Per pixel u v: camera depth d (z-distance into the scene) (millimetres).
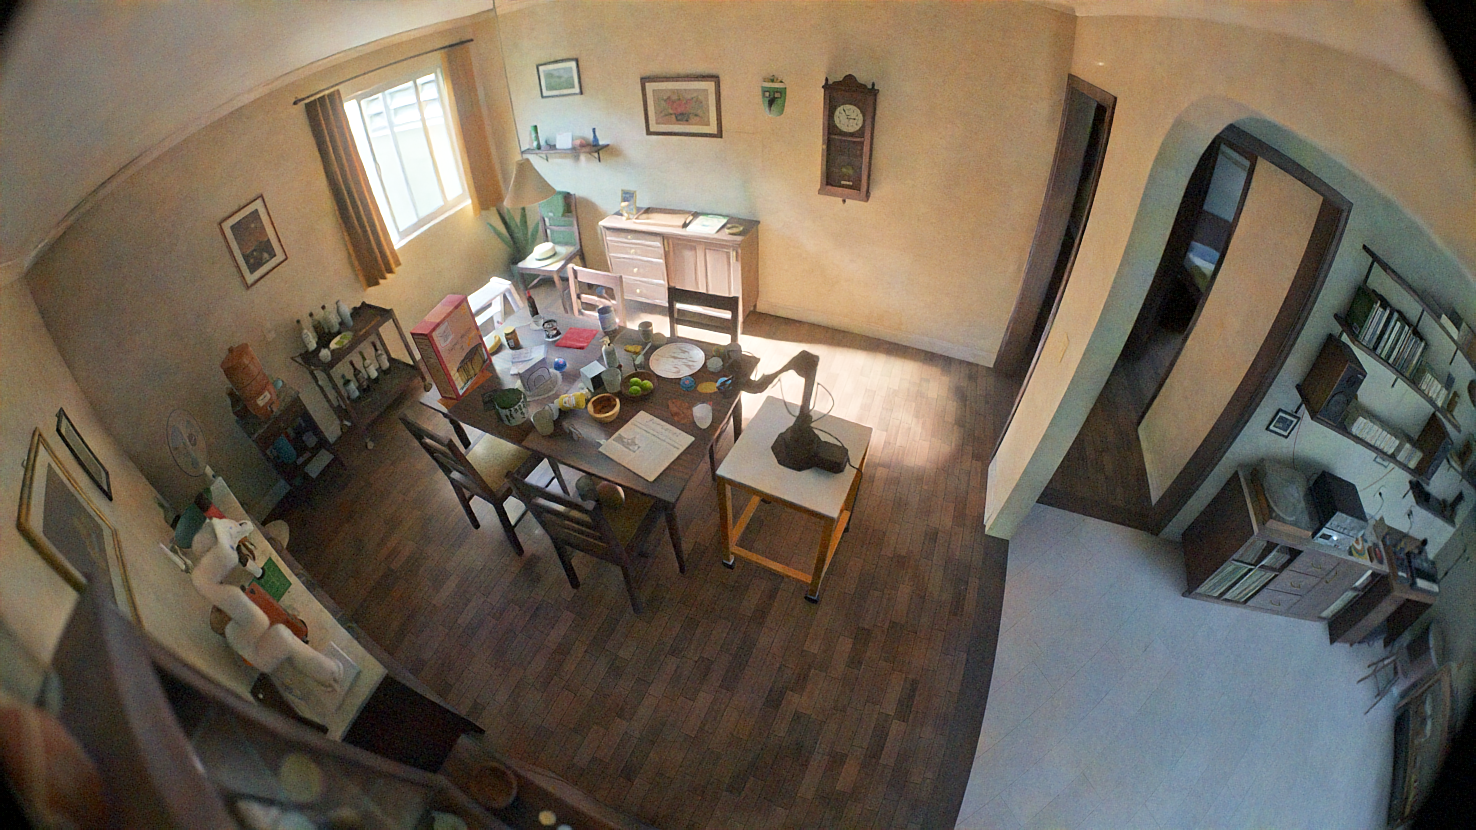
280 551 1828
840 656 2074
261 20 640
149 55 329
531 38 3082
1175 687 1598
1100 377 1628
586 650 2139
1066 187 2345
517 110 3595
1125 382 3265
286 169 2246
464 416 2213
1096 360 1596
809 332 3818
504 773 1031
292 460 2634
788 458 1935
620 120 3360
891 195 2981
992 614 2129
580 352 2514
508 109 3616
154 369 1681
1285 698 1226
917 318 3492
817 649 2108
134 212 1291
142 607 723
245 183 1994
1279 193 1281
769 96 2811
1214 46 577
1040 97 2141
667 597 2339
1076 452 2809
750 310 4065
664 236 3512
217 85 1037
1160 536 2259
